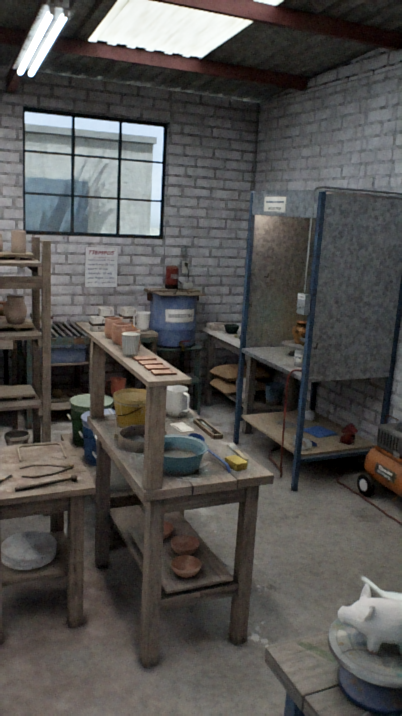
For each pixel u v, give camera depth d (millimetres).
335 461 4772
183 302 5533
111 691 2360
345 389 4847
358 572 3268
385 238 4038
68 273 5545
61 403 5285
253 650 2632
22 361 5557
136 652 2580
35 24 3400
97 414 3028
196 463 2426
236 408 4945
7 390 3613
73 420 3904
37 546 2780
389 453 4031
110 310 5547
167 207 5770
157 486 2289
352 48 4500
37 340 3447
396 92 4191
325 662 1351
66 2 3159
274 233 4729
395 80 4188
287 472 4514
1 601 2543
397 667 1196
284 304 4908
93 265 5610
